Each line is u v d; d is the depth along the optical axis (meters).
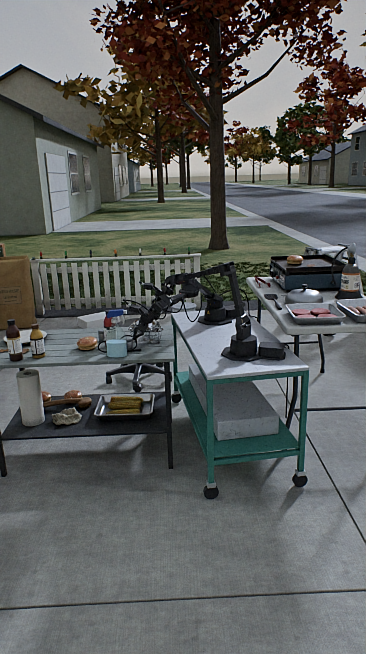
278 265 3.122
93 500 2.255
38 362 2.279
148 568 1.856
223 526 2.064
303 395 2.156
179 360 3.939
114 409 2.671
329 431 2.794
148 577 1.815
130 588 1.769
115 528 2.071
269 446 2.254
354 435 2.745
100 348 2.444
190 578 1.804
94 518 2.136
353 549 1.921
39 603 1.721
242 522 2.084
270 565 1.854
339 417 2.950
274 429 2.349
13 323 2.262
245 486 2.323
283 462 2.507
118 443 2.732
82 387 3.482
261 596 1.721
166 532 2.039
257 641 1.558
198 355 2.294
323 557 1.885
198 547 1.952
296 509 2.155
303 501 2.206
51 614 1.676
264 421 2.325
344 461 2.501
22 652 1.547
